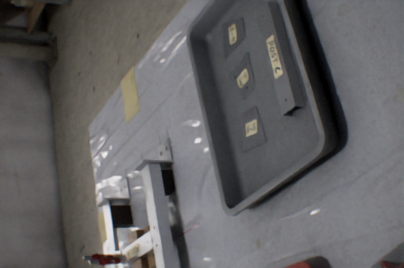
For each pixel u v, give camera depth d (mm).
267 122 632
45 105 3787
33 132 3673
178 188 792
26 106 3721
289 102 583
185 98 787
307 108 579
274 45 606
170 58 827
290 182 602
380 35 507
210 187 726
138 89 908
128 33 2841
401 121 484
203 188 740
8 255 3288
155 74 863
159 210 771
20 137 3618
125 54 2856
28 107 3724
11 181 3477
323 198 560
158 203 774
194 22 719
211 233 720
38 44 3943
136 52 2753
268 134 629
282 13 578
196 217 750
